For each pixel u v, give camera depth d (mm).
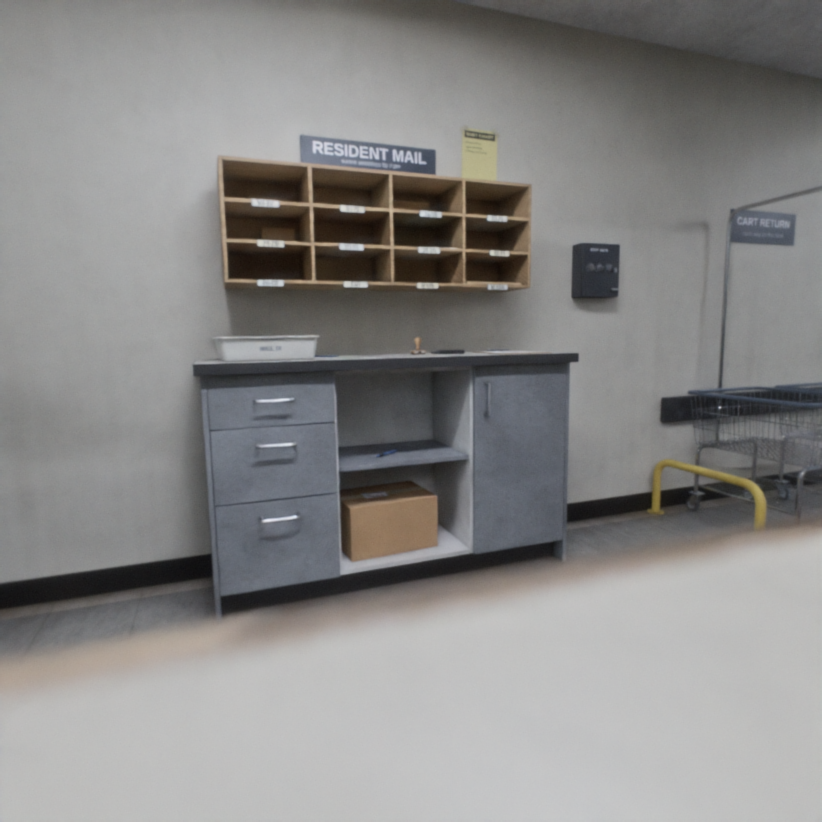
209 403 1812
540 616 146
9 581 2045
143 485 2165
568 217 2686
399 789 91
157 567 2215
